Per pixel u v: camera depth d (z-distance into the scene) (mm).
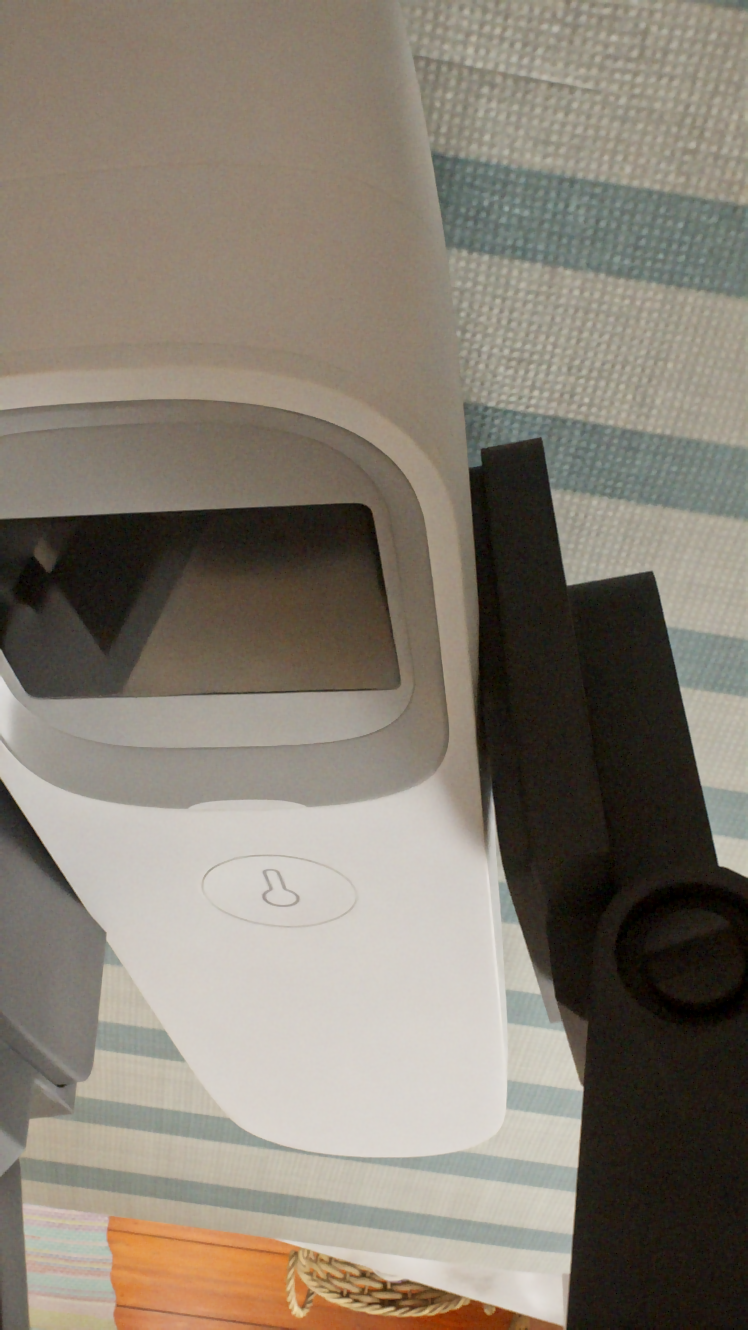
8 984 102
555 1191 216
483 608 97
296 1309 1814
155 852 109
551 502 100
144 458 74
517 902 89
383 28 81
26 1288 103
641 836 91
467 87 104
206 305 69
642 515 129
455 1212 223
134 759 99
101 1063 201
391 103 79
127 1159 220
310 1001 134
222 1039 144
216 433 72
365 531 78
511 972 178
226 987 132
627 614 102
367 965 126
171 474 75
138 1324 2357
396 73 81
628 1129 74
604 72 102
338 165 73
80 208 72
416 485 73
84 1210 236
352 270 71
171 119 74
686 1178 72
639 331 116
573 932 88
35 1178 226
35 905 109
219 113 74
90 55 76
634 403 121
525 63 102
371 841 106
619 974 82
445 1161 213
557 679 90
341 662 89
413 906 115
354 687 91
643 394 120
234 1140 213
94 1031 116
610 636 101
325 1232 232
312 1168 217
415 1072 149
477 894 113
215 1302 2275
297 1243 547
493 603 97
